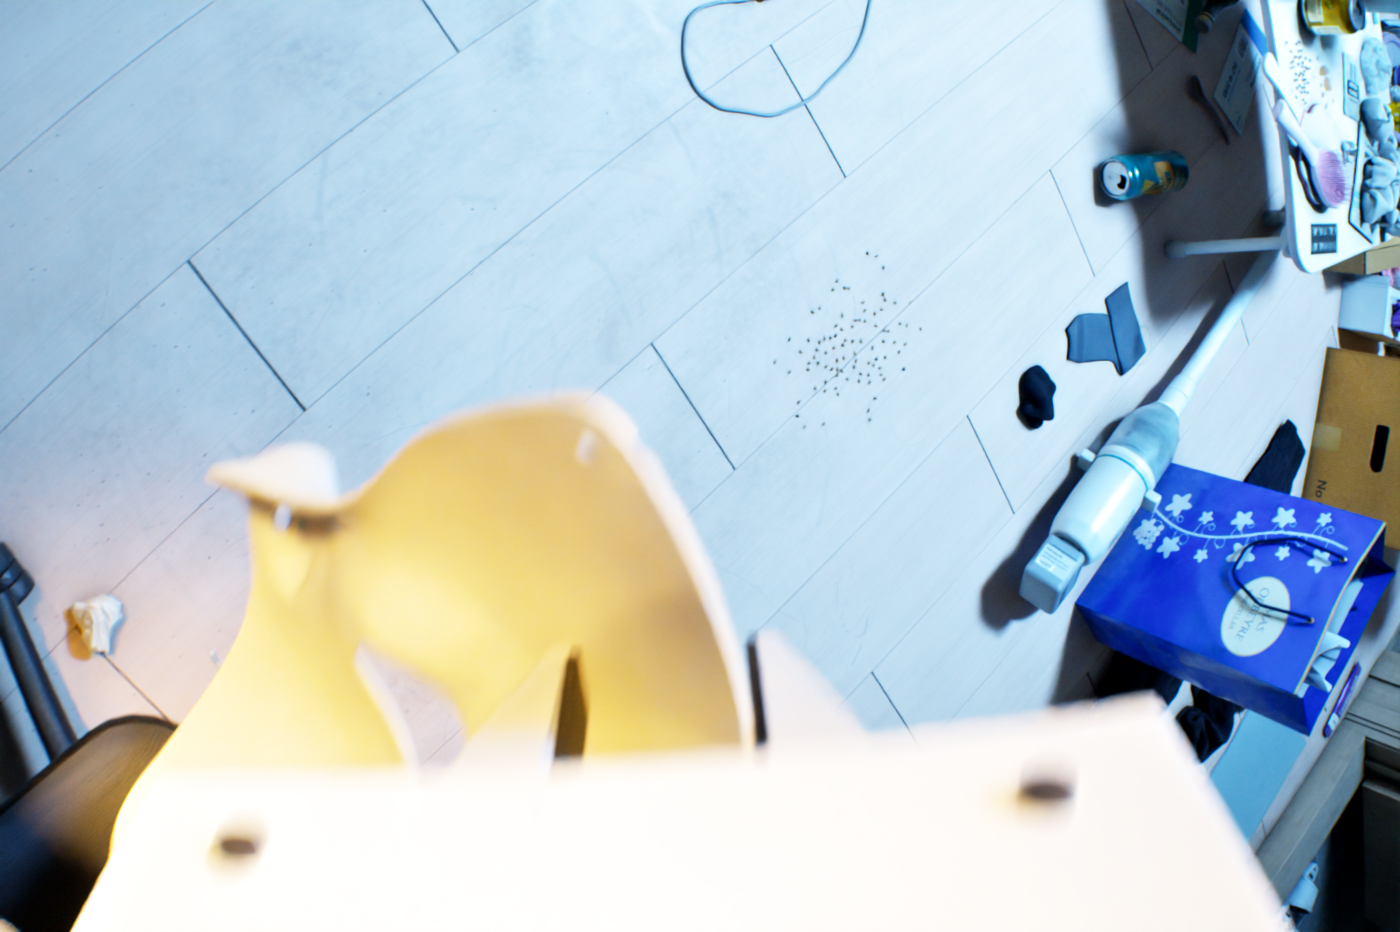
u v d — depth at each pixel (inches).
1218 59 62.53
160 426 36.25
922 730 59.00
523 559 6.89
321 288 38.36
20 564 33.45
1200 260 64.51
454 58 38.97
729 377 48.03
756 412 49.11
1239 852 3.44
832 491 52.22
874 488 53.53
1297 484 76.88
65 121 32.13
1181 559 59.90
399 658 7.40
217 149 35.26
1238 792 82.26
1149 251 61.49
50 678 35.50
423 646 7.37
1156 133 60.13
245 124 35.57
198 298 36.08
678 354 46.52
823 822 3.94
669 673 6.30
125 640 36.87
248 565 38.92
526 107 40.86
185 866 3.90
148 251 34.77
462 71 39.24
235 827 4.02
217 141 35.19
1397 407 70.13
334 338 39.00
